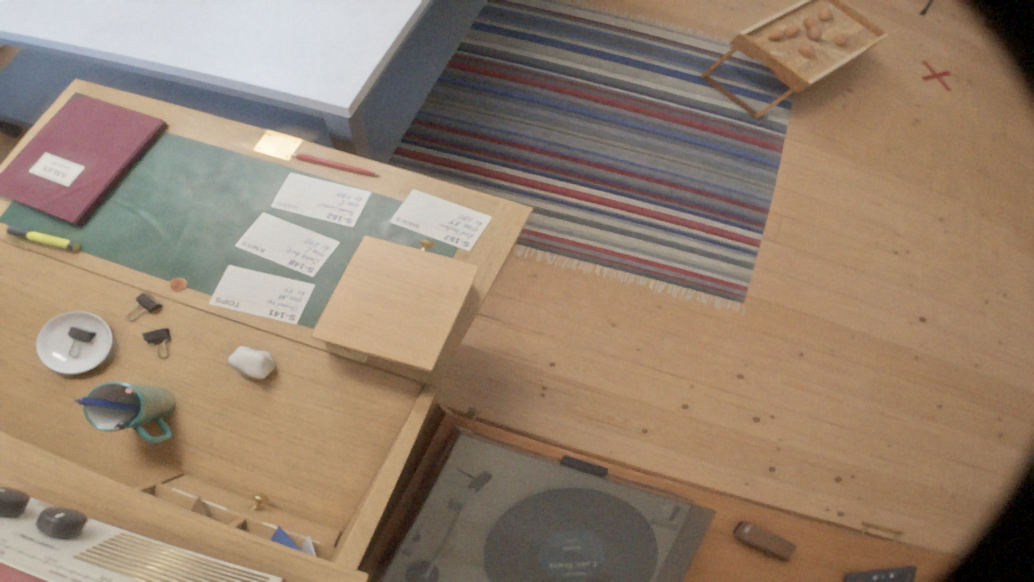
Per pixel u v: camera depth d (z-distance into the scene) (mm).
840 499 1367
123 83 1466
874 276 1557
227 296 775
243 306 771
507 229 810
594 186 1630
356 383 742
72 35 823
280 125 1425
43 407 727
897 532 964
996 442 1402
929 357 1483
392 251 686
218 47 812
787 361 1481
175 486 639
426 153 1659
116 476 702
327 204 818
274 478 704
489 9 1828
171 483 645
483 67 1753
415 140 1672
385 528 849
